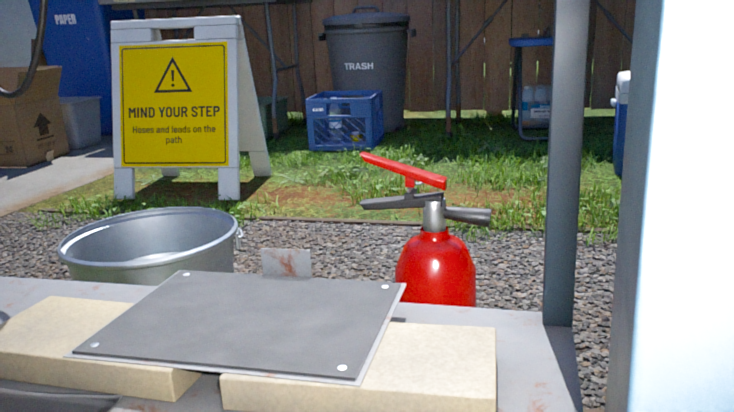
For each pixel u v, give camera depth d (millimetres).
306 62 3731
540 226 1717
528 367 573
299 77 3479
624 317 121
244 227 1861
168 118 2142
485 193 2075
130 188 2179
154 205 2041
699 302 106
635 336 111
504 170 2289
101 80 3398
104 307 665
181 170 2616
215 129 2113
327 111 3083
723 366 108
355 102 2743
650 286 107
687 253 104
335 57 3140
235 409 528
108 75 3381
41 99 2873
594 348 1113
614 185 2099
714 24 93
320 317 609
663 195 102
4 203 2230
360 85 3115
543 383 547
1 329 628
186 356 550
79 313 654
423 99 3624
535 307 1275
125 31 2159
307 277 705
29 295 785
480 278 1417
